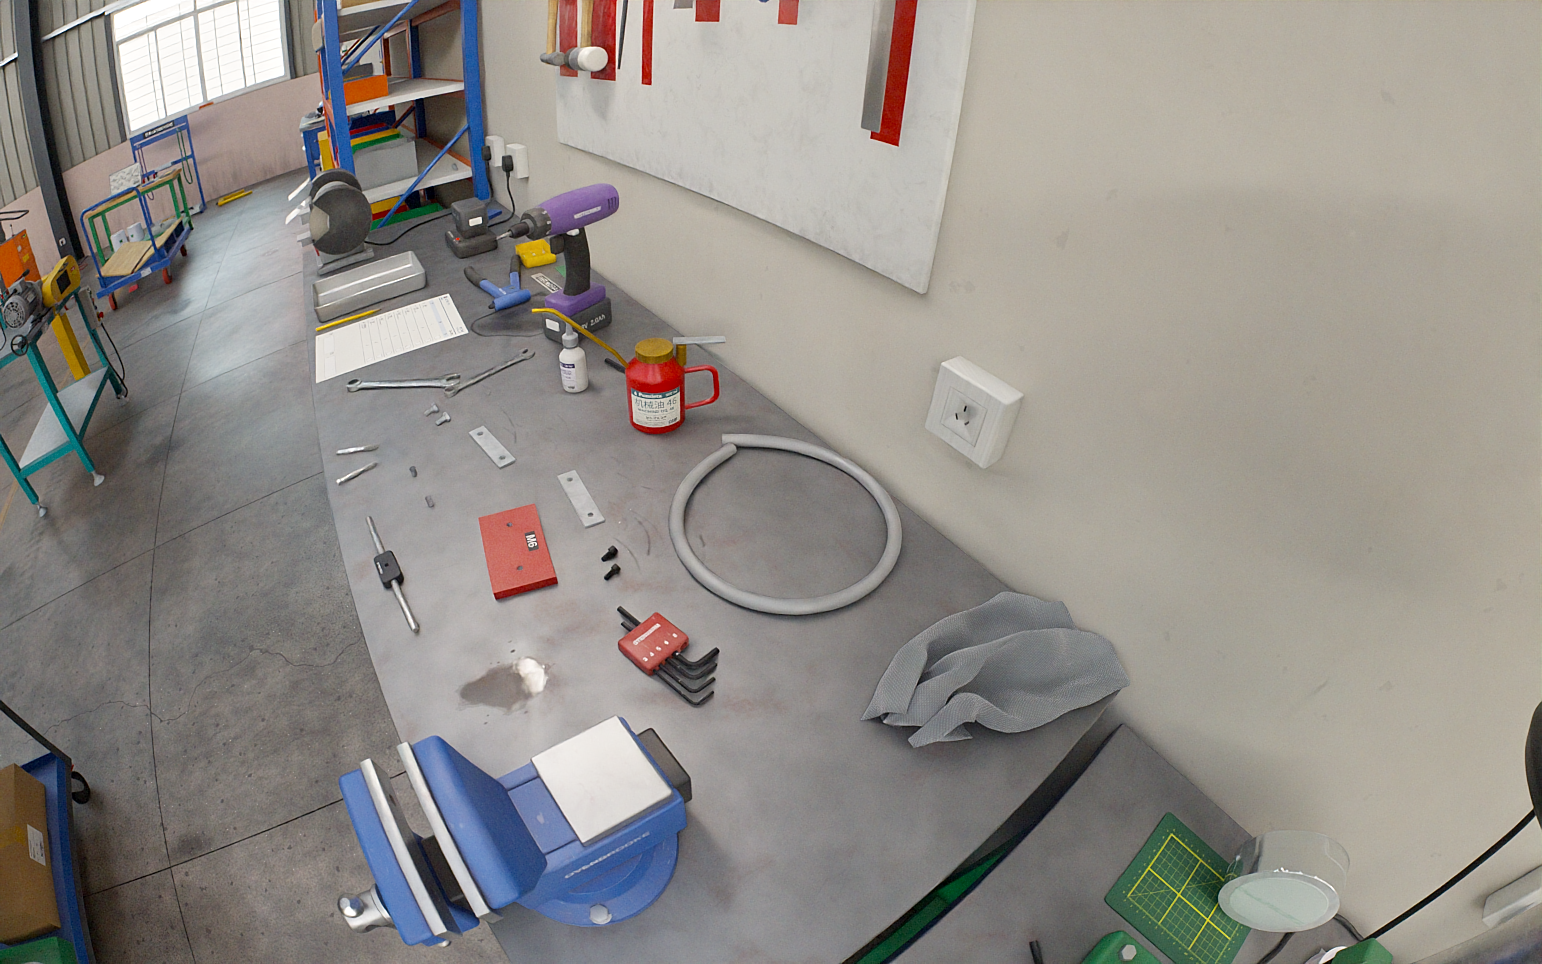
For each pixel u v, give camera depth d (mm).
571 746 382
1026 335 554
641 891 390
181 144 5151
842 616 628
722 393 922
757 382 964
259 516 1741
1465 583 248
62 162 3890
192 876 815
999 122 475
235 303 3094
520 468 772
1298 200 296
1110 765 538
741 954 368
